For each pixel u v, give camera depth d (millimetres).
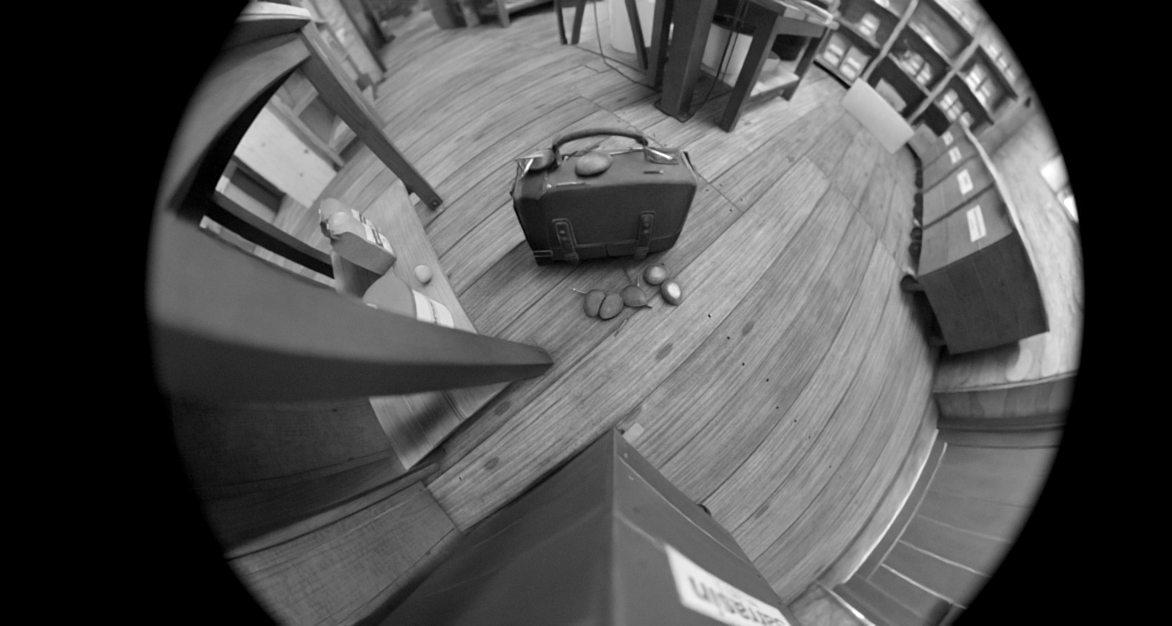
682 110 906
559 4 870
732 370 660
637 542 157
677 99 837
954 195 454
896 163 992
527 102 970
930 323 677
